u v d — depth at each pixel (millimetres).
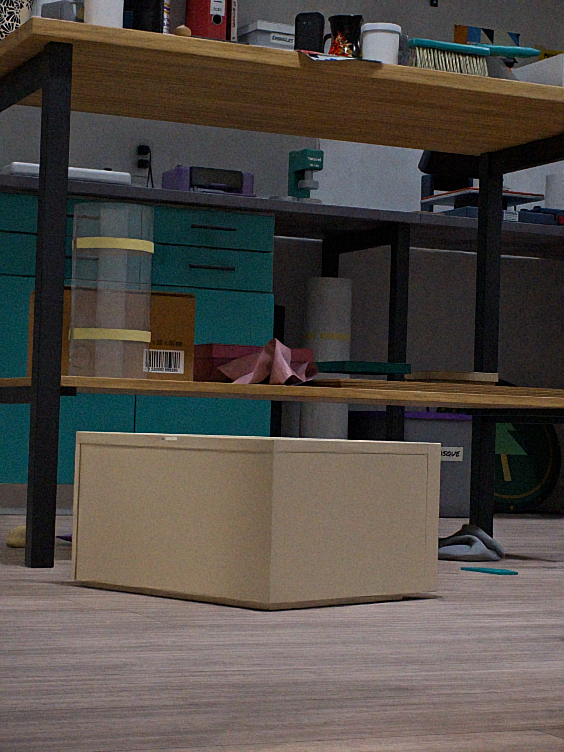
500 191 3775
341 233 5070
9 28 3107
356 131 3569
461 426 4920
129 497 2420
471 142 3657
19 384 3041
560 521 4935
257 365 3122
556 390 3294
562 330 5629
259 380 3136
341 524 2330
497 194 3772
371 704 1499
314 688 1581
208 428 4530
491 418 3720
